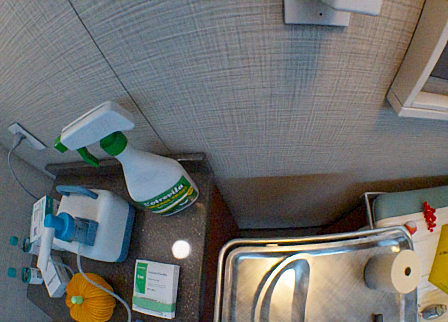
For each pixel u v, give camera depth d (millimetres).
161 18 153
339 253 243
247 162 405
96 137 185
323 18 129
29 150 419
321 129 289
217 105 266
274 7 137
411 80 137
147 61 202
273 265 260
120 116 183
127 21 152
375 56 154
